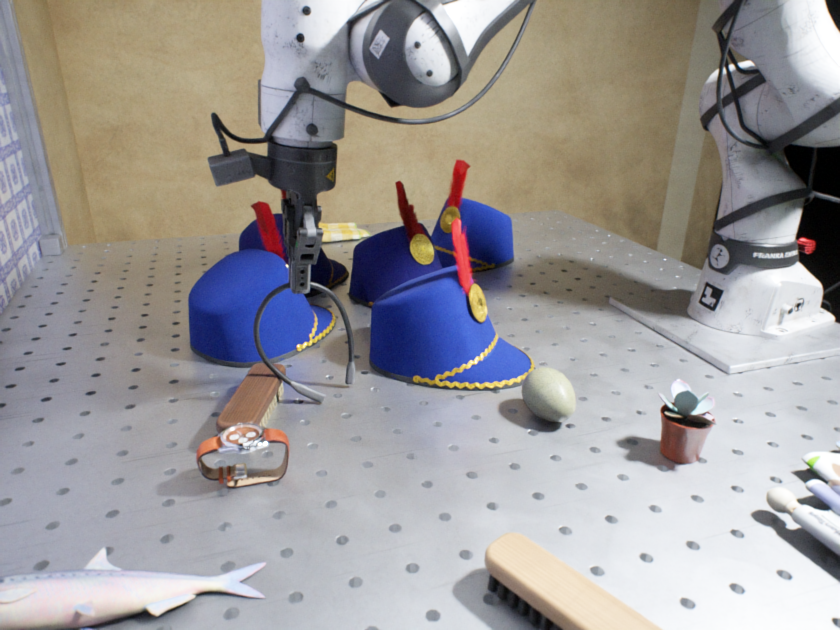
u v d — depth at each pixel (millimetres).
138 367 871
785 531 584
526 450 697
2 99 1205
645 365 892
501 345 887
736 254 942
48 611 462
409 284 887
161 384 828
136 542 562
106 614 474
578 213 2796
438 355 818
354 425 740
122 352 914
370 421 749
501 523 588
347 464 670
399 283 1062
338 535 572
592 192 2776
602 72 2575
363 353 918
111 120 2120
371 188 2473
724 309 973
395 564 540
